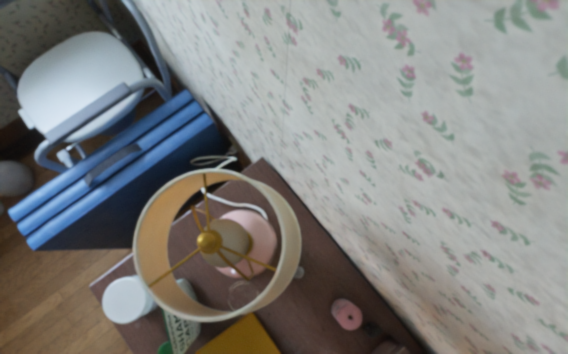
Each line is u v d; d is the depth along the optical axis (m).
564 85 0.109
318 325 0.670
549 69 0.110
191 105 0.972
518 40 0.112
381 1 0.152
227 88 0.596
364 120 0.242
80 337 1.401
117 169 0.930
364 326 0.661
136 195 1.027
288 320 0.671
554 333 0.218
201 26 0.457
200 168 1.207
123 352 1.390
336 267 0.694
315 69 0.254
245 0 0.277
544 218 0.157
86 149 1.575
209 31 0.439
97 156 0.937
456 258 0.267
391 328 0.669
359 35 0.182
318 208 0.632
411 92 0.177
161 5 0.596
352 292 0.683
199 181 0.404
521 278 0.207
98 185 0.930
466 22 0.124
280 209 0.349
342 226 0.557
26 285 1.444
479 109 0.146
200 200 1.527
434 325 0.479
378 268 0.539
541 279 0.191
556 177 0.136
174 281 0.452
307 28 0.223
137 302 0.577
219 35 0.412
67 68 1.115
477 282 0.264
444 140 0.180
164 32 0.787
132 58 1.130
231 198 0.723
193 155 1.062
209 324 0.669
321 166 0.420
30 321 1.413
